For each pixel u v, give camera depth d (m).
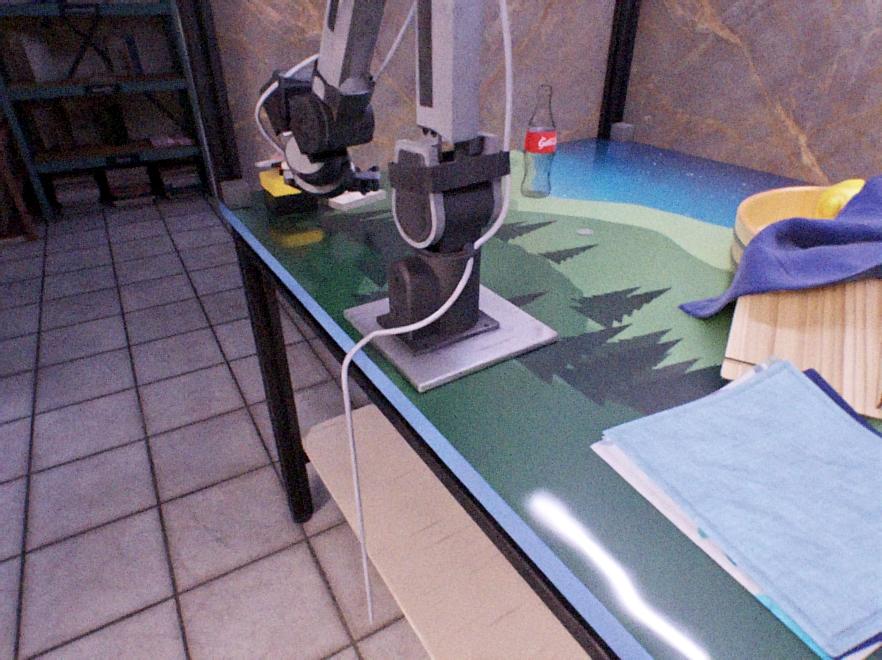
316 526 1.322
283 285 0.790
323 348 1.995
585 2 1.189
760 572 0.326
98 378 1.838
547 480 0.395
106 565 1.231
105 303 2.291
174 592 1.175
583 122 1.333
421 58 0.436
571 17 1.187
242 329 2.110
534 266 0.711
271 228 0.829
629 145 1.296
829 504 0.370
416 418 0.471
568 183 1.030
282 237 0.798
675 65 1.193
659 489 0.385
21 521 1.335
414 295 0.505
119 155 3.190
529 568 0.398
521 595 0.912
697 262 0.721
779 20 1.003
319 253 0.747
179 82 3.181
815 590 0.316
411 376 0.488
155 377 1.843
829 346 0.485
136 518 1.343
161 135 3.527
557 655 0.829
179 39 3.090
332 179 0.699
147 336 2.067
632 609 0.311
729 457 0.408
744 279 0.529
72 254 2.731
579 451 0.420
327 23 0.514
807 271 0.522
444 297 0.522
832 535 0.349
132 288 2.410
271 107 0.643
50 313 2.219
